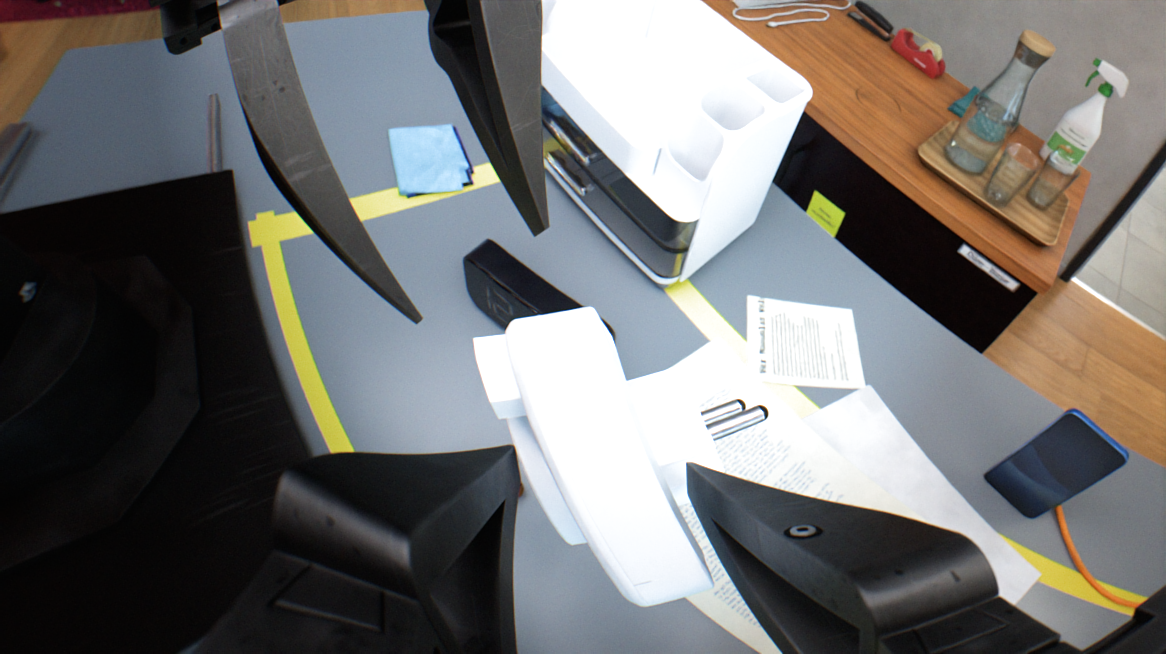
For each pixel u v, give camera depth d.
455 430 0.182
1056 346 1.739
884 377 0.480
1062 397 1.505
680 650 0.122
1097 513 0.393
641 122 0.478
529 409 0.054
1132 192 2.014
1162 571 0.322
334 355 0.126
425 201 0.332
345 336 0.153
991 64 2.240
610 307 0.388
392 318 0.213
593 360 0.067
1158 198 3.489
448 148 0.394
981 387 0.520
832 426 0.398
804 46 1.068
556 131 0.428
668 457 0.079
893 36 1.373
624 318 0.387
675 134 0.422
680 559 0.051
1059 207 0.961
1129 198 2.020
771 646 0.163
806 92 0.526
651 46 0.599
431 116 0.412
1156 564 0.331
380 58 0.406
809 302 0.528
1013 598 0.273
